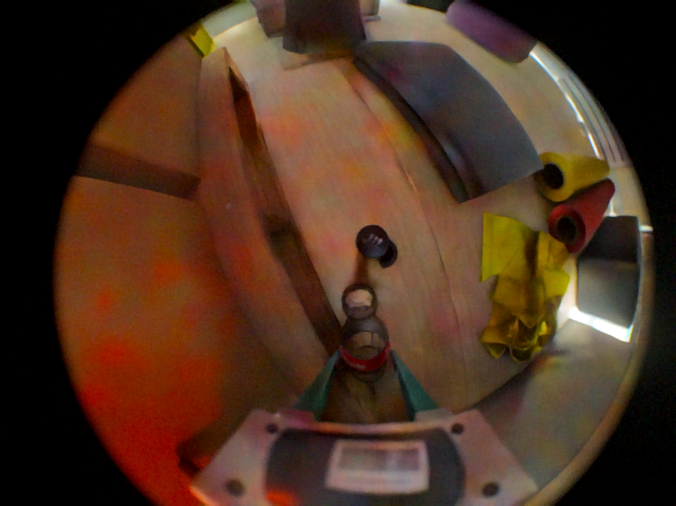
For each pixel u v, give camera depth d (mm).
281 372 157
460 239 285
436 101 171
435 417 67
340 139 251
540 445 123
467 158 190
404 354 316
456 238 285
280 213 209
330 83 224
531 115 221
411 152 258
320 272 287
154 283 61
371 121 246
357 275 290
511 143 180
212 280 118
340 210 273
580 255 284
